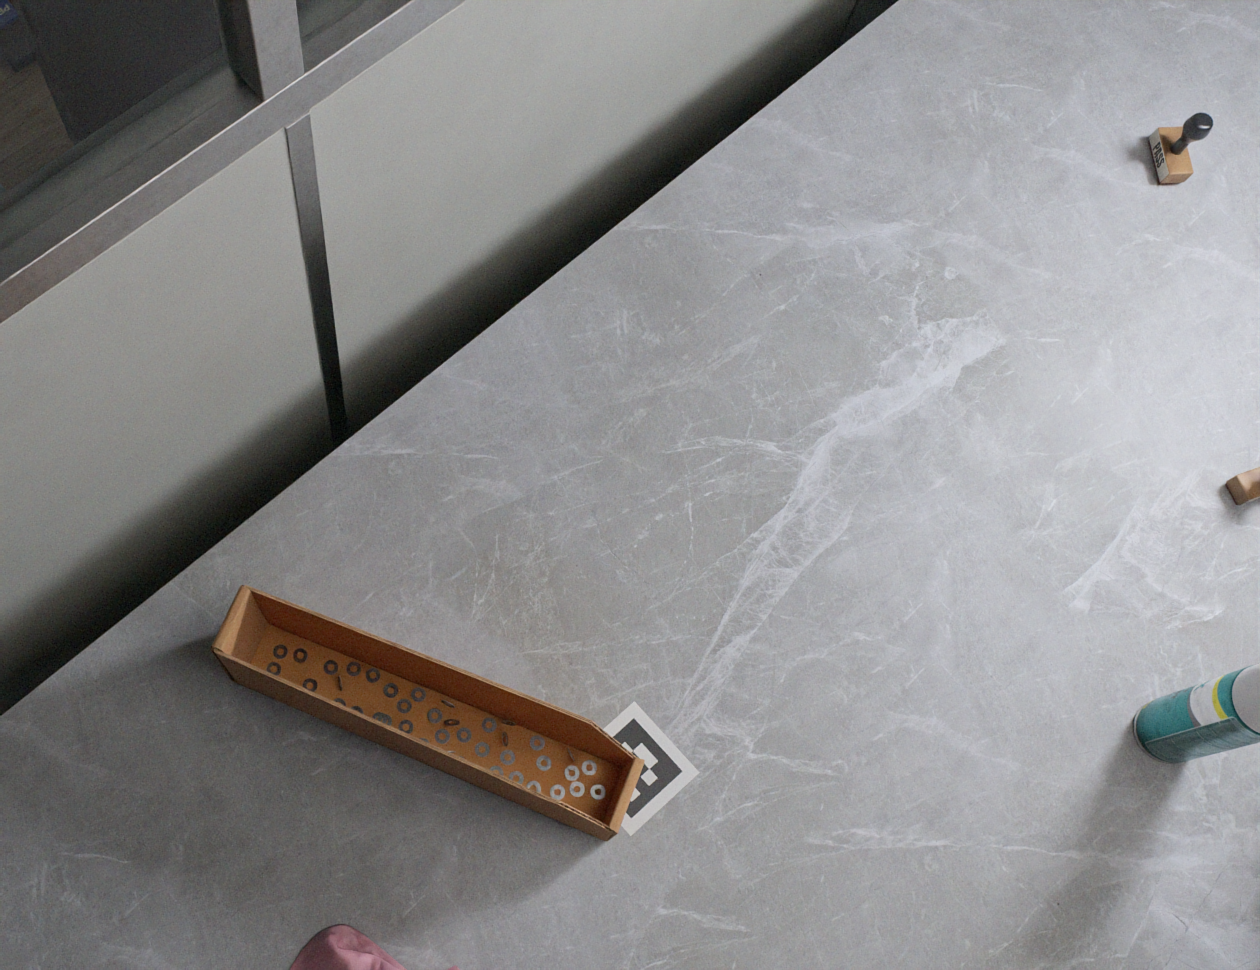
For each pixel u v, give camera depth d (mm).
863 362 1260
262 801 1129
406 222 1240
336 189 1100
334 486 1211
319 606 1179
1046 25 1374
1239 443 1245
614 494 1216
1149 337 1274
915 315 1275
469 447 1225
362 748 1144
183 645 1166
